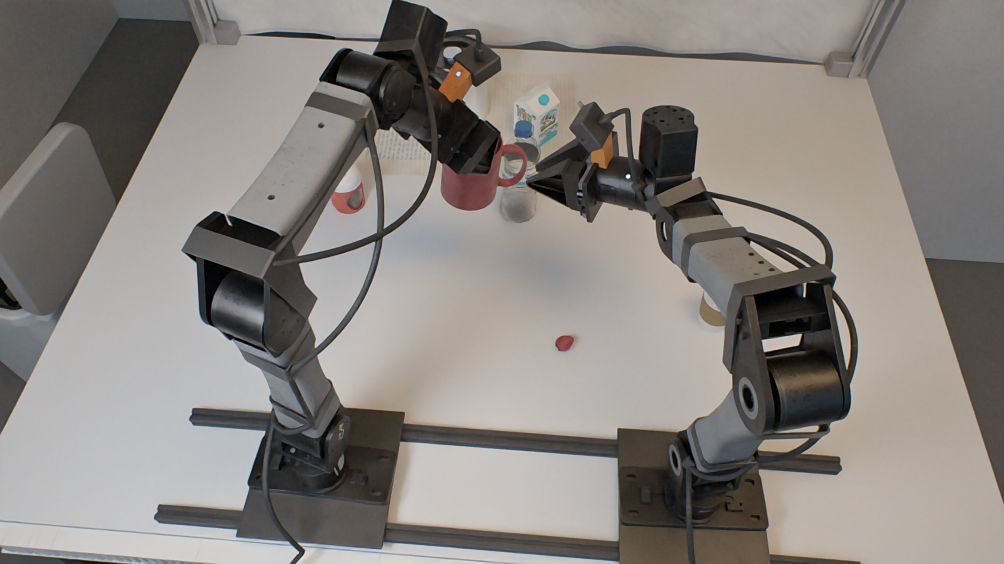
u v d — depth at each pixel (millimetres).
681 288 1206
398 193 1328
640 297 1195
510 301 1191
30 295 1491
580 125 864
